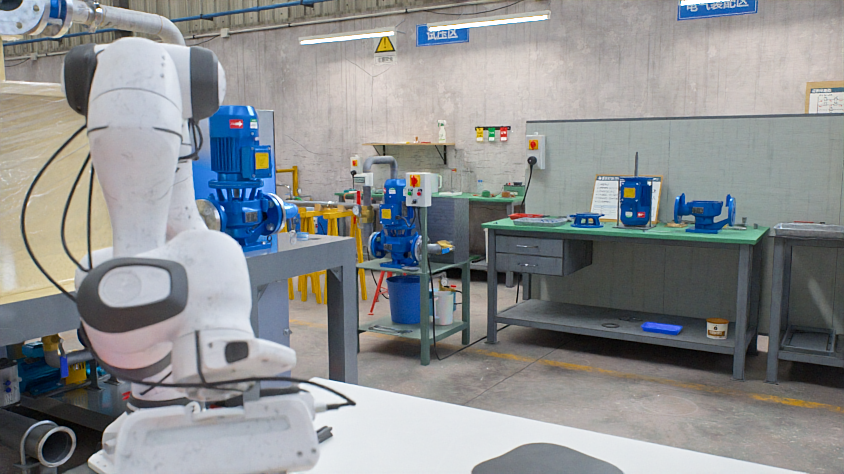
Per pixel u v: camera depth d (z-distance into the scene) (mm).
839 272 4169
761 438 3137
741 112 5890
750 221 4387
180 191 1122
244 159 2569
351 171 7893
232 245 820
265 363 736
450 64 7241
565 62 6617
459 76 7203
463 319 4617
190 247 798
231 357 729
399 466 1286
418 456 1327
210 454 719
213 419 735
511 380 3930
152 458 702
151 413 713
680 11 6044
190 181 1145
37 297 1860
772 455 2966
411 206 4301
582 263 4662
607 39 6392
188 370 736
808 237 3674
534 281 5184
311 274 5879
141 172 863
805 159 4194
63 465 2920
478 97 7119
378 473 1260
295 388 787
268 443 739
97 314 733
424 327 4170
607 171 4814
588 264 4768
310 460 743
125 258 769
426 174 4072
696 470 1262
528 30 6768
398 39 7527
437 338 4288
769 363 3848
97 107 855
